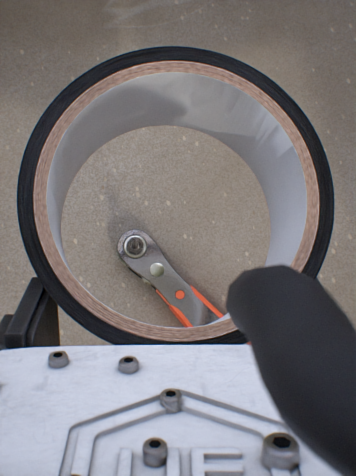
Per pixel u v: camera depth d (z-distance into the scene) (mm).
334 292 376
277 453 103
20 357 136
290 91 402
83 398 121
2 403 121
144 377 128
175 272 360
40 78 395
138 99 216
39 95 392
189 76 202
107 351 138
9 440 111
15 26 401
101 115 213
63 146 200
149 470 104
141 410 117
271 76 404
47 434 112
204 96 215
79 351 138
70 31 403
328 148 396
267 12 414
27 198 189
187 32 407
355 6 418
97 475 103
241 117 217
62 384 126
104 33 404
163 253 375
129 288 370
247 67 202
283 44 409
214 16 411
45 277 186
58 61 398
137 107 223
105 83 197
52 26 403
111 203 380
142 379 127
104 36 403
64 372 130
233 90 203
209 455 106
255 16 412
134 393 123
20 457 107
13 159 382
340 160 394
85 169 384
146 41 404
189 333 186
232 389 124
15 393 124
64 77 396
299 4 416
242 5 414
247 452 108
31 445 109
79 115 196
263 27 411
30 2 405
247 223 382
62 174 216
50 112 194
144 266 360
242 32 409
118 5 408
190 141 391
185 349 138
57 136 193
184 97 219
